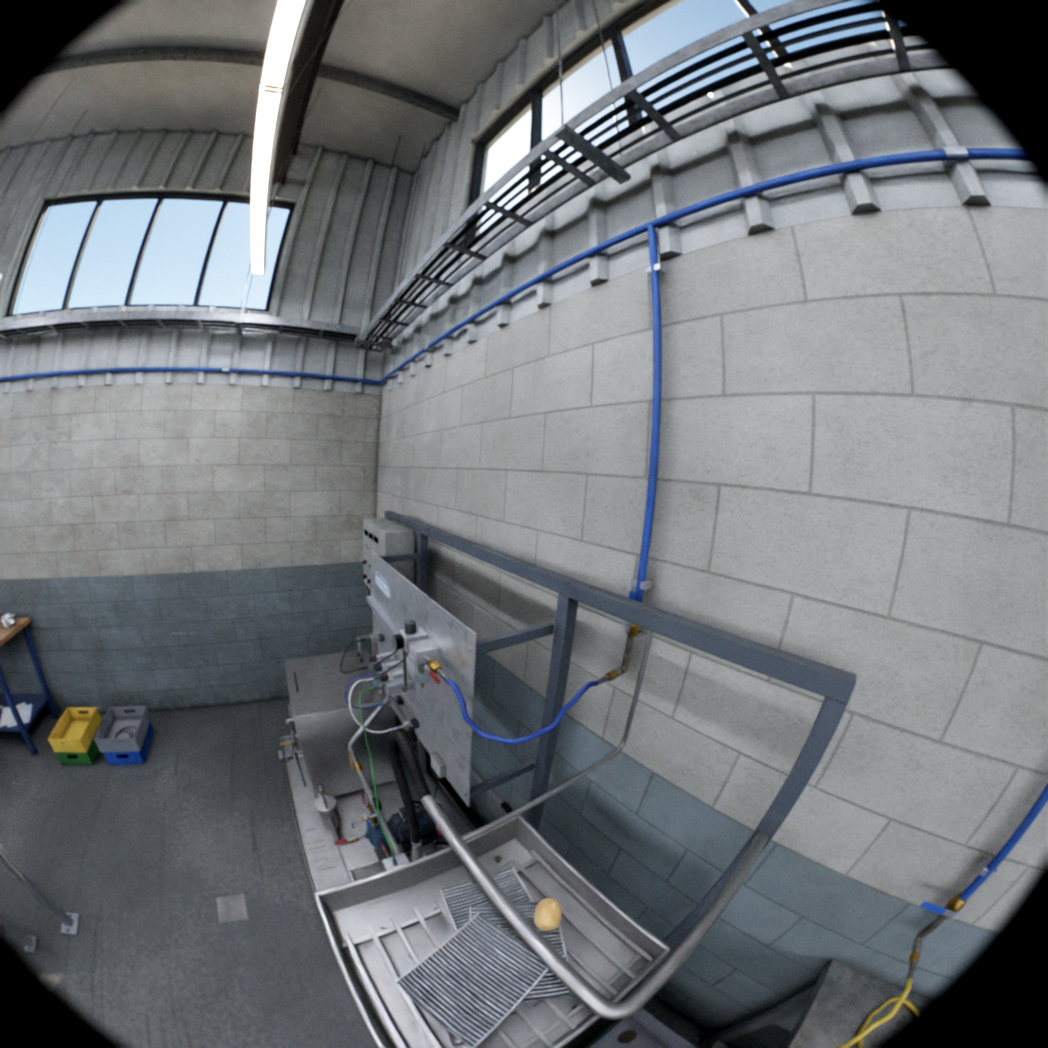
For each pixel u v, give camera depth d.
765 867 0.478
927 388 0.307
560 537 1.112
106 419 1.515
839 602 0.473
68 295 1.091
